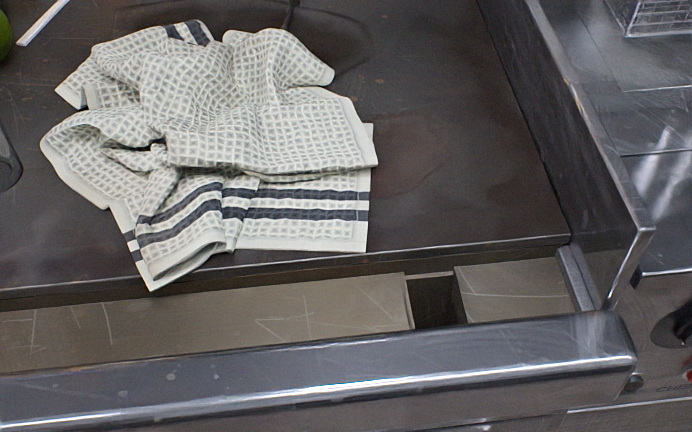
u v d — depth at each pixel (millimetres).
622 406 705
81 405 418
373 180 547
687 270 483
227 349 448
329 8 710
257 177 534
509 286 512
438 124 591
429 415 457
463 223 517
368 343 446
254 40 603
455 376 431
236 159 508
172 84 548
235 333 486
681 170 546
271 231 510
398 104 609
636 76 621
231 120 530
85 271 489
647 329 571
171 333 487
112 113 566
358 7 711
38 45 670
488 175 550
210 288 508
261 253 499
